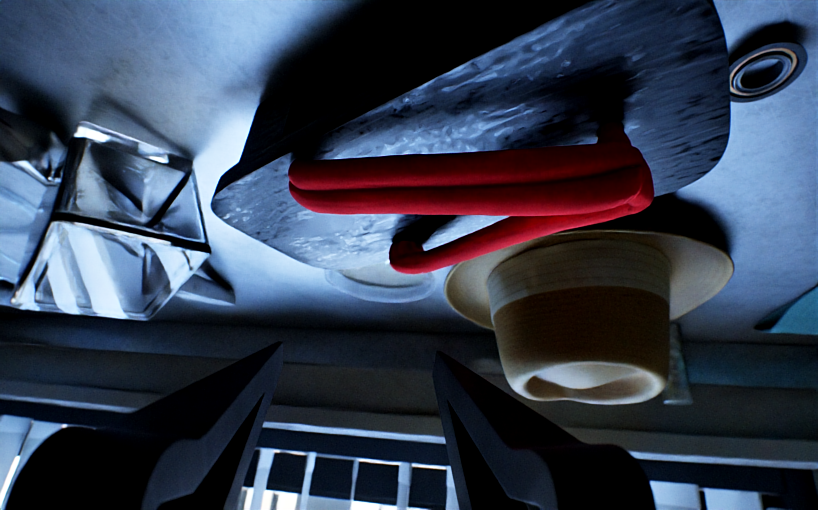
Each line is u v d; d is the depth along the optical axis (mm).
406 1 181
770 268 366
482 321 525
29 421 864
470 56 141
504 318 381
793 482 628
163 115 259
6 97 254
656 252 344
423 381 659
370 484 781
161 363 749
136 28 203
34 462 61
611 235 333
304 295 543
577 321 323
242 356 679
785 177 257
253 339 689
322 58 211
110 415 868
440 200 168
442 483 762
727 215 300
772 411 560
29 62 227
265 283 515
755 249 339
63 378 769
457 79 149
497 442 94
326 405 668
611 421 591
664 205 297
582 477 73
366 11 186
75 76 235
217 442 88
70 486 60
